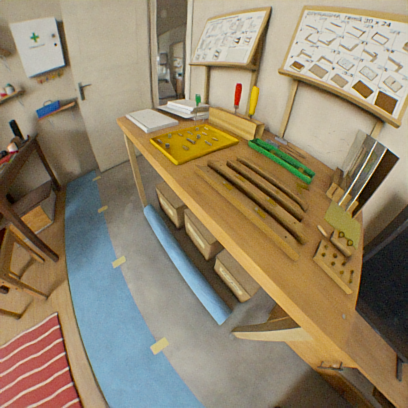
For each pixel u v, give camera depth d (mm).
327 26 214
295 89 452
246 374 524
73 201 1274
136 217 1220
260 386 467
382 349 216
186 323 723
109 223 1147
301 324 167
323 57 267
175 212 1025
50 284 676
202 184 332
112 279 837
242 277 740
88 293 733
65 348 447
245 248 231
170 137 496
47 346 402
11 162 473
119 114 1418
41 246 660
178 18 2237
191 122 648
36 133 893
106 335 590
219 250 1020
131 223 1173
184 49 3121
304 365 508
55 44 536
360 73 203
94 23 630
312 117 476
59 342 450
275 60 467
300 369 497
